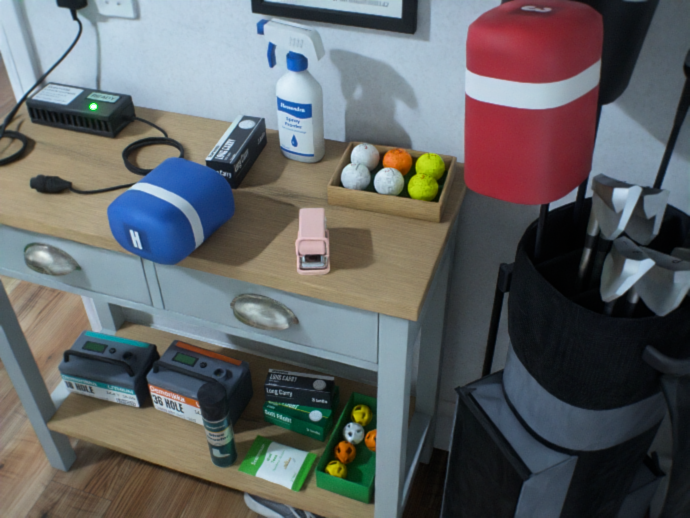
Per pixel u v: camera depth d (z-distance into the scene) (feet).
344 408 4.877
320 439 4.900
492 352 3.785
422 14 3.511
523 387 3.308
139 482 5.339
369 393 5.189
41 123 4.201
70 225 3.557
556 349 2.937
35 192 3.758
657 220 2.370
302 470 4.707
